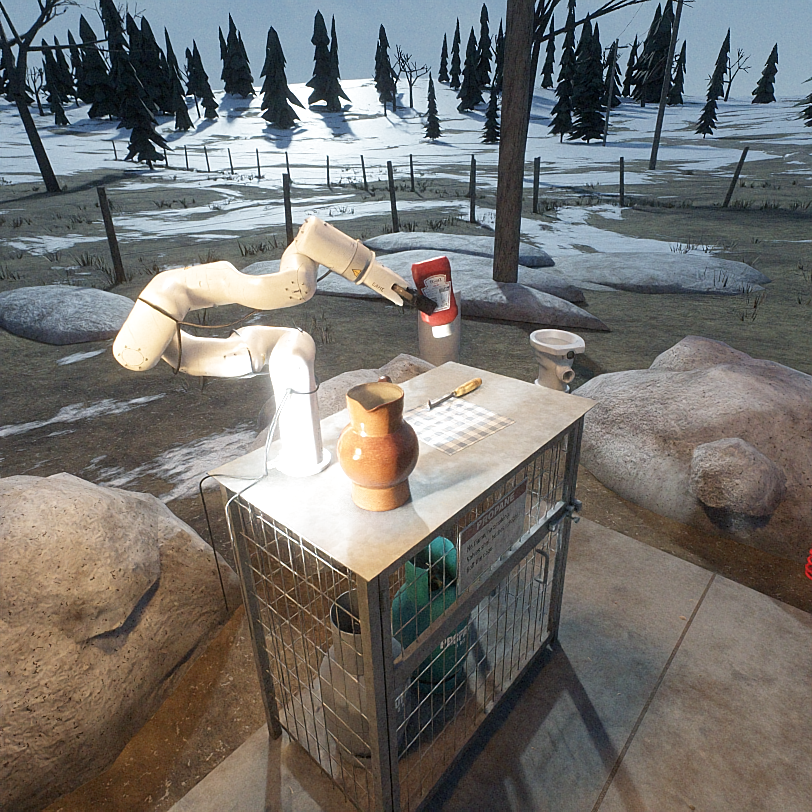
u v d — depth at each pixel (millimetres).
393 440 1067
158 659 1822
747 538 2462
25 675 1520
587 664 1914
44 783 1550
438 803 1528
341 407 2666
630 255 7584
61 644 1588
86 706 1588
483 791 1553
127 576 1720
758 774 1589
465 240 8725
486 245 8424
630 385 3009
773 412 2486
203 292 1057
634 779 1577
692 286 6539
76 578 1608
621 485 2808
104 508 1772
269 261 8531
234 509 1334
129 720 1713
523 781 1575
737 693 1812
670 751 1646
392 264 7094
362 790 1516
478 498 1245
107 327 5364
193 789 1582
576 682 1852
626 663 1916
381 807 1298
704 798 1533
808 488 2354
